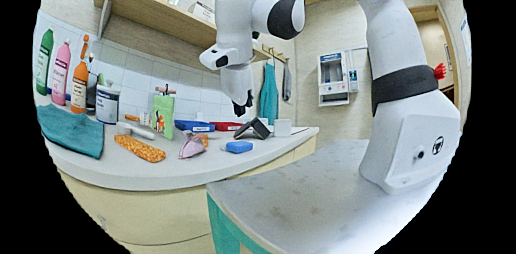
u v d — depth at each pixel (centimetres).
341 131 129.5
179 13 48.9
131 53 48.2
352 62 139.8
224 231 8.9
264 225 6.1
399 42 10.3
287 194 11.4
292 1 27.9
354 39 143.7
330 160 20.1
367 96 119.8
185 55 73.2
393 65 11.1
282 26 29.0
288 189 12.6
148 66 55.0
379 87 13.2
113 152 11.2
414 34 8.6
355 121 121.9
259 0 33.5
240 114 43.9
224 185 13.5
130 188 7.6
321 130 145.9
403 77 9.3
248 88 36.7
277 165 35.3
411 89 8.0
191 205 13.9
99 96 21.1
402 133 7.1
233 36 31.1
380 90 12.9
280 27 29.2
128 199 6.6
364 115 116.5
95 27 31.8
